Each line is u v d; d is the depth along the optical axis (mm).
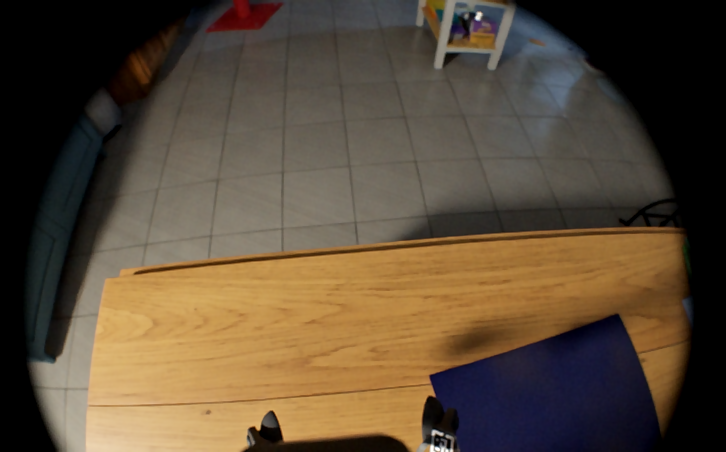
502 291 414
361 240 1299
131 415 362
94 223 1365
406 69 1710
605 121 1585
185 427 358
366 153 1467
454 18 1572
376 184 1400
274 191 1395
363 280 423
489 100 1611
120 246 1313
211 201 1384
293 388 374
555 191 1385
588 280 419
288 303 412
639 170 1452
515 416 356
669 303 404
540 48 1856
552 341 386
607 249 436
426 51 1784
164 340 396
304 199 1377
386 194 1380
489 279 421
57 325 1183
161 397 370
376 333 396
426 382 375
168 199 1397
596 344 383
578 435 345
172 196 1402
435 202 1362
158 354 390
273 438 225
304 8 2039
